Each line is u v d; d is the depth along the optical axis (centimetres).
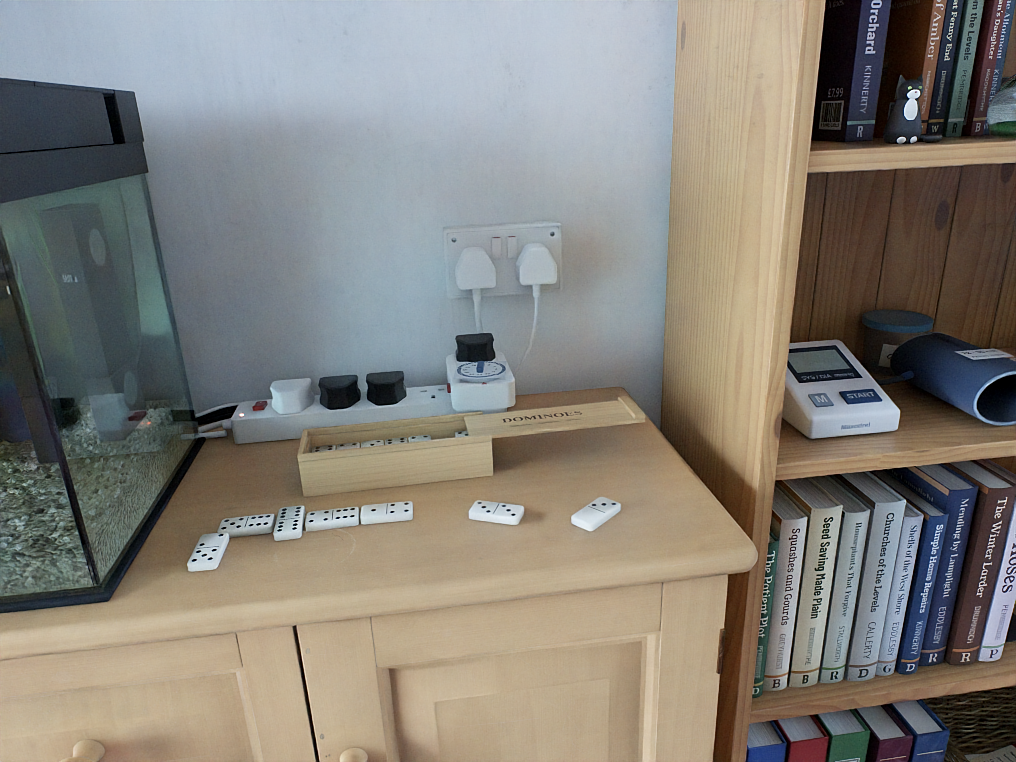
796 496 81.2
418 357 95.1
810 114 60.2
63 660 57.0
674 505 67.5
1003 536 82.6
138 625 54.8
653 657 65.3
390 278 91.0
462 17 81.9
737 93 69.5
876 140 73.5
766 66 63.7
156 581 59.3
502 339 95.8
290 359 92.8
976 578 84.1
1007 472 85.8
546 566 59.2
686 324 87.7
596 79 86.1
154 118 81.2
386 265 90.4
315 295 90.5
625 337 98.0
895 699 85.9
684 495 69.2
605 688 65.6
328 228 87.9
